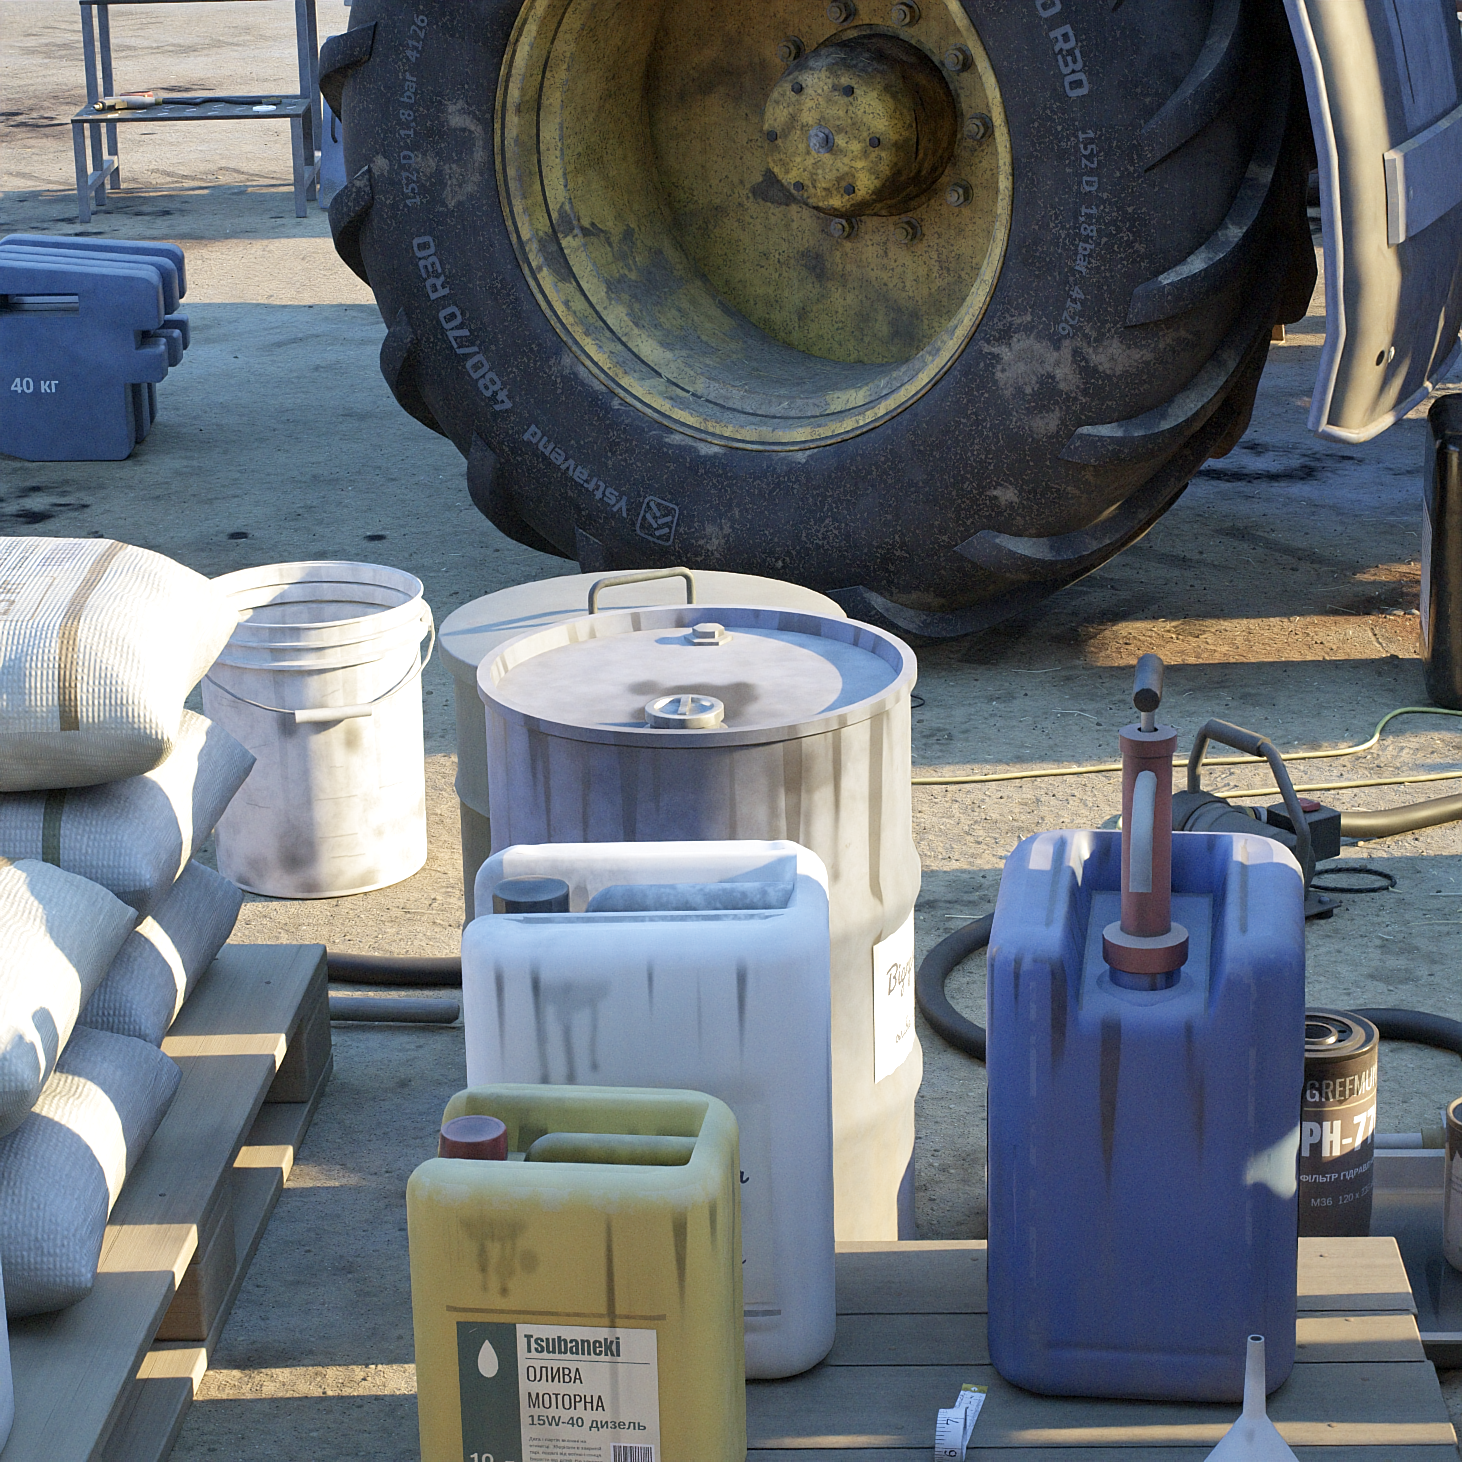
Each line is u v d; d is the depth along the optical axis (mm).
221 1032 3724
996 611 5251
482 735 3717
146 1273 3212
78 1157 3152
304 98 9077
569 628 3490
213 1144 3466
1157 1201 2882
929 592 5183
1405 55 4822
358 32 5338
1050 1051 2854
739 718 3262
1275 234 5035
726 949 2874
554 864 3045
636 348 5394
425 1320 2697
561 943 2881
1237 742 4324
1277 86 4951
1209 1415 2928
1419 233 4858
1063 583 5273
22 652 3408
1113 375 4947
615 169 5505
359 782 4456
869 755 3256
